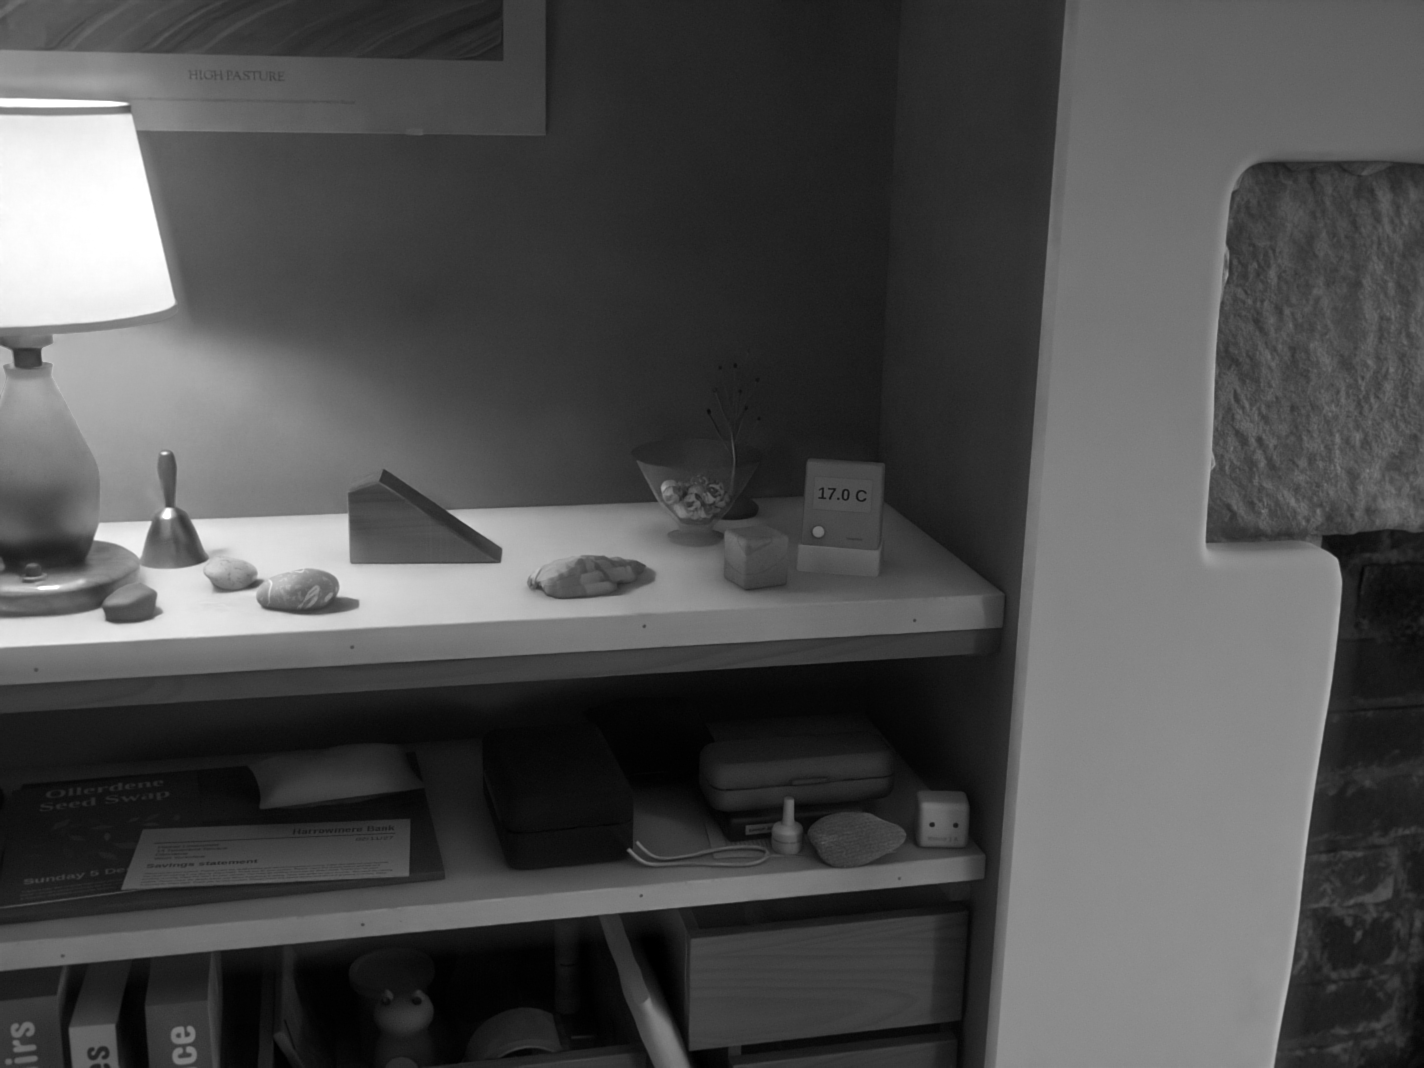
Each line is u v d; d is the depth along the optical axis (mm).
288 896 1252
